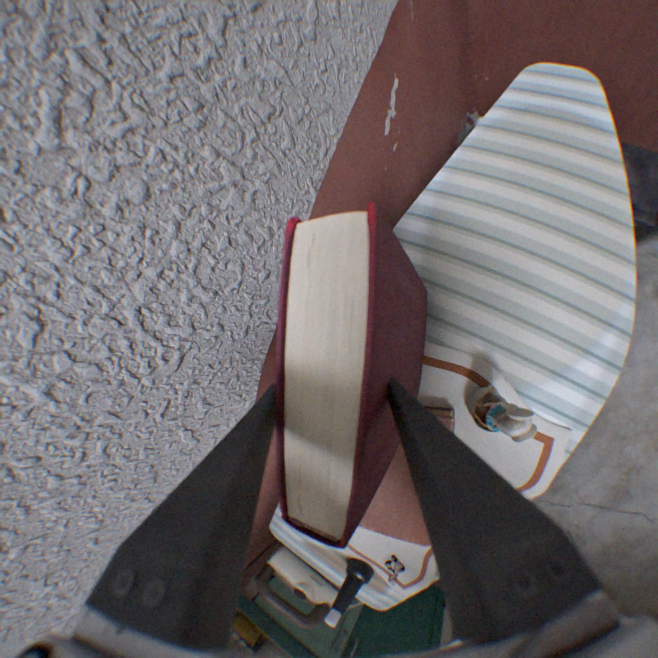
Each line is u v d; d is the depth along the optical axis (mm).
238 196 131
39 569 64
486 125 201
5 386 53
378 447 95
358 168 224
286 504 94
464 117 564
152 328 118
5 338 51
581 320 175
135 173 76
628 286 143
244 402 231
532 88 161
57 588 74
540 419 199
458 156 226
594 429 650
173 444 162
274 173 145
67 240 63
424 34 187
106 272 84
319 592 359
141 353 117
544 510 740
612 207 143
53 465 76
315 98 134
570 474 693
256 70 91
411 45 181
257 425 71
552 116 158
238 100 95
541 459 195
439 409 253
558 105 150
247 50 79
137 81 54
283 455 92
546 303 195
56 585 74
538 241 193
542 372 200
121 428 115
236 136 108
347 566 323
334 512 81
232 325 177
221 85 83
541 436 196
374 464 92
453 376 252
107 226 76
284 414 92
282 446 91
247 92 96
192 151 93
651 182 283
